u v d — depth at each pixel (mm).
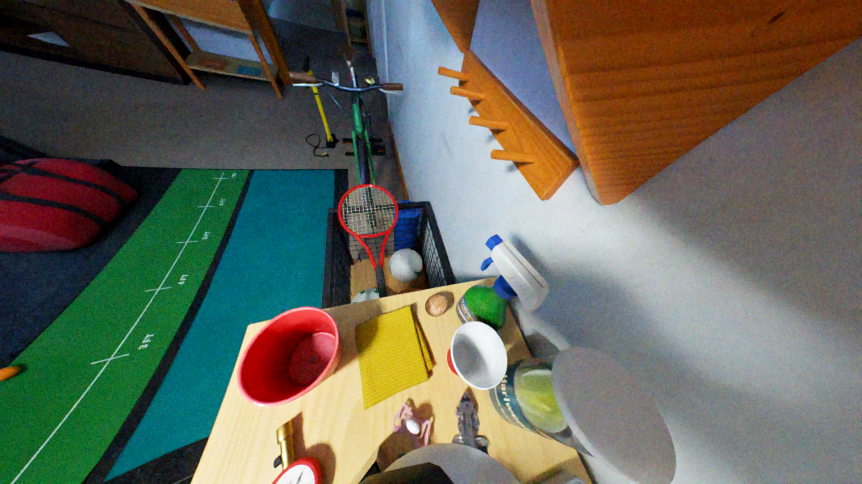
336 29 4311
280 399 252
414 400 335
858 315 152
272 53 2513
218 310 1163
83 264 1246
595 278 275
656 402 240
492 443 321
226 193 1617
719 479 215
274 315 1174
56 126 1776
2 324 1092
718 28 116
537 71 330
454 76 485
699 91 143
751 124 169
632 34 105
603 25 99
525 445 326
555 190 309
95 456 892
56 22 2016
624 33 104
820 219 154
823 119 152
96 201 1305
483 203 531
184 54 2381
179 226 1418
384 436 309
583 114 132
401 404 330
